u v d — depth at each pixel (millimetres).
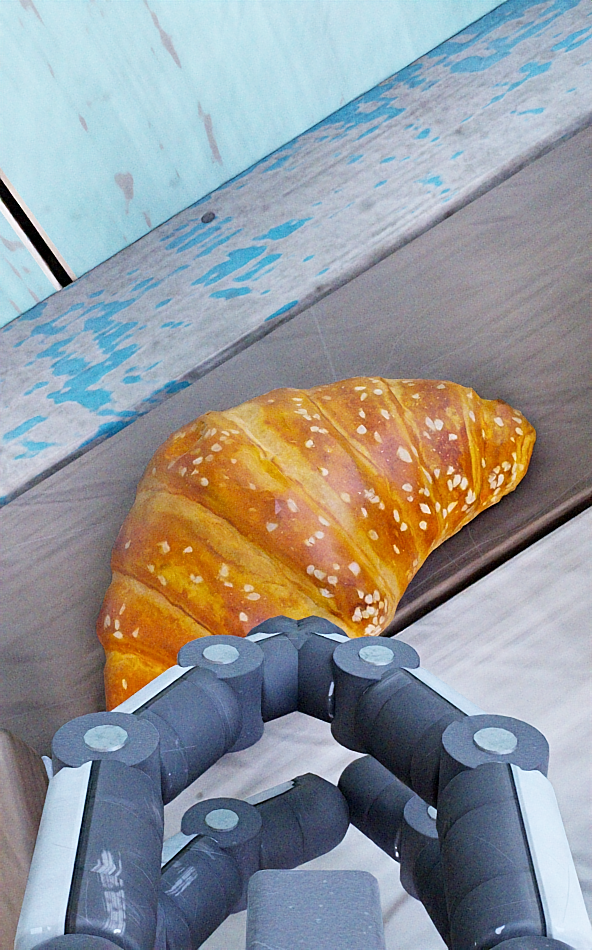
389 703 226
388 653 239
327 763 341
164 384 435
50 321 471
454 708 221
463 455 349
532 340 393
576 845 308
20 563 413
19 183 445
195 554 331
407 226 437
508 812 193
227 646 240
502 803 194
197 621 328
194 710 223
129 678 341
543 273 406
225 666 234
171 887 233
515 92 454
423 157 452
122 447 426
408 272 425
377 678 231
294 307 437
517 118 447
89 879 177
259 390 419
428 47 484
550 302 399
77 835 187
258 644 243
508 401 384
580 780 317
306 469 334
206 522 333
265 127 475
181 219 477
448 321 409
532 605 346
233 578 328
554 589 347
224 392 424
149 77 440
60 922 170
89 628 390
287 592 326
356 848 326
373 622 332
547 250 411
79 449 436
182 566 332
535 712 330
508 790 198
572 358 385
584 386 378
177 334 445
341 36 464
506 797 196
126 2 419
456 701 224
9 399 455
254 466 335
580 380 380
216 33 441
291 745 348
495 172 438
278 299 438
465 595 355
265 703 238
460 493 351
